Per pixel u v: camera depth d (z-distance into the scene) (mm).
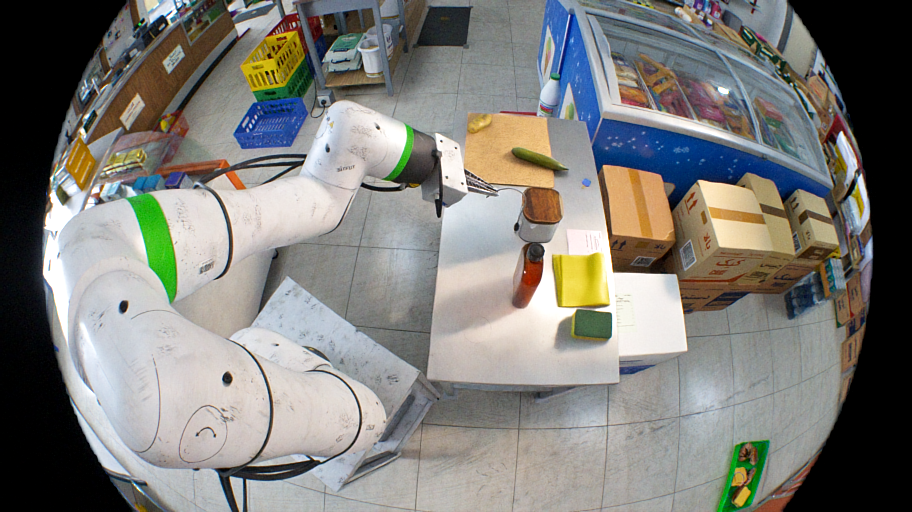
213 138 2205
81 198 462
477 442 1322
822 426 1006
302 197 469
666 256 1283
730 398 1311
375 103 2243
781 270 1275
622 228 1148
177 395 119
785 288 1468
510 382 745
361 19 2279
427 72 2398
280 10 2173
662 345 1035
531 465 1267
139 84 1710
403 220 1807
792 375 1295
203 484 1130
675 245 1232
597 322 769
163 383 114
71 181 423
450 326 806
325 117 488
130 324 121
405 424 1225
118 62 2029
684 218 1162
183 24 2049
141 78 1708
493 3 3035
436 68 2421
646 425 1309
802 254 1099
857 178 1202
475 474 1257
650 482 1175
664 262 1299
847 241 1215
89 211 170
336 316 779
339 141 484
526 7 3001
